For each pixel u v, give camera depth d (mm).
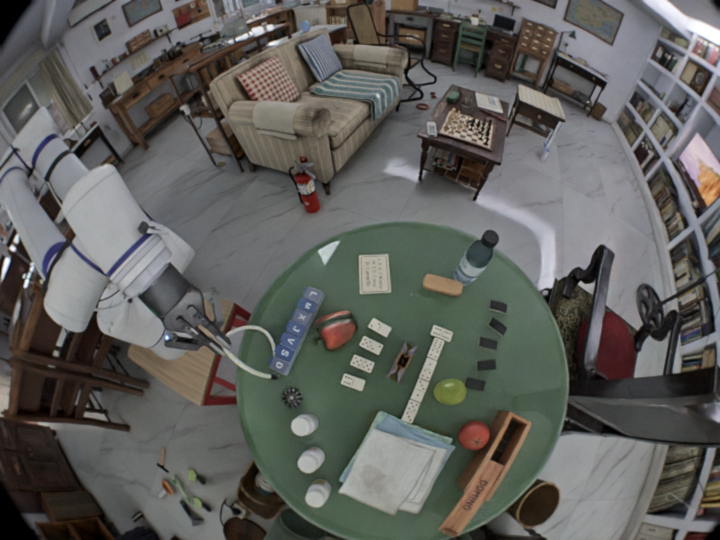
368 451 411
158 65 1888
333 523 350
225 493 835
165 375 612
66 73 784
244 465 929
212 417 1037
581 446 888
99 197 177
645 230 1592
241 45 1188
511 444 401
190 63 1037
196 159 2025
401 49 1653
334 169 1594
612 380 371
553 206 1669
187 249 597
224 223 1619
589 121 2538
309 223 1593
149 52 1790
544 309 565
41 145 197
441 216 1606
